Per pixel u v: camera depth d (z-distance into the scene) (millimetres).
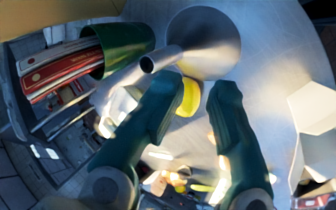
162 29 209
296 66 102
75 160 5247
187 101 190
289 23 81
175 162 453
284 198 205
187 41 107
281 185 199
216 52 126
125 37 160
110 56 146
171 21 179
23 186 666
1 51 669
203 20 121
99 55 147
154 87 63
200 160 355
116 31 148
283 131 156
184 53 106
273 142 180
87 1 137
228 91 54
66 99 1466
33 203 608
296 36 83
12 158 769
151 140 52
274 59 124
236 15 128
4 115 912
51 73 94
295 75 108
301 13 60
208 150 310
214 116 60
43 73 87
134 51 186
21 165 843
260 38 124
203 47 114
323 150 56
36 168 1022
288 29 87
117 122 451
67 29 434
